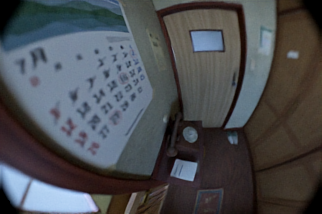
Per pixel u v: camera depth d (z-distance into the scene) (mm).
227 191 316
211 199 335
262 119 376
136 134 199
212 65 584
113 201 408
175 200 483
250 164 379
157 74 343
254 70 317
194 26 376
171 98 582
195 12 261
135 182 144
